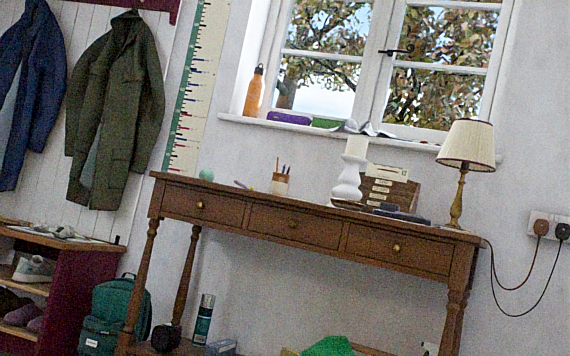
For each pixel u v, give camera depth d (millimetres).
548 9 2379
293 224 2142
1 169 3092
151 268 2817
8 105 3079
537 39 2378
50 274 2738
